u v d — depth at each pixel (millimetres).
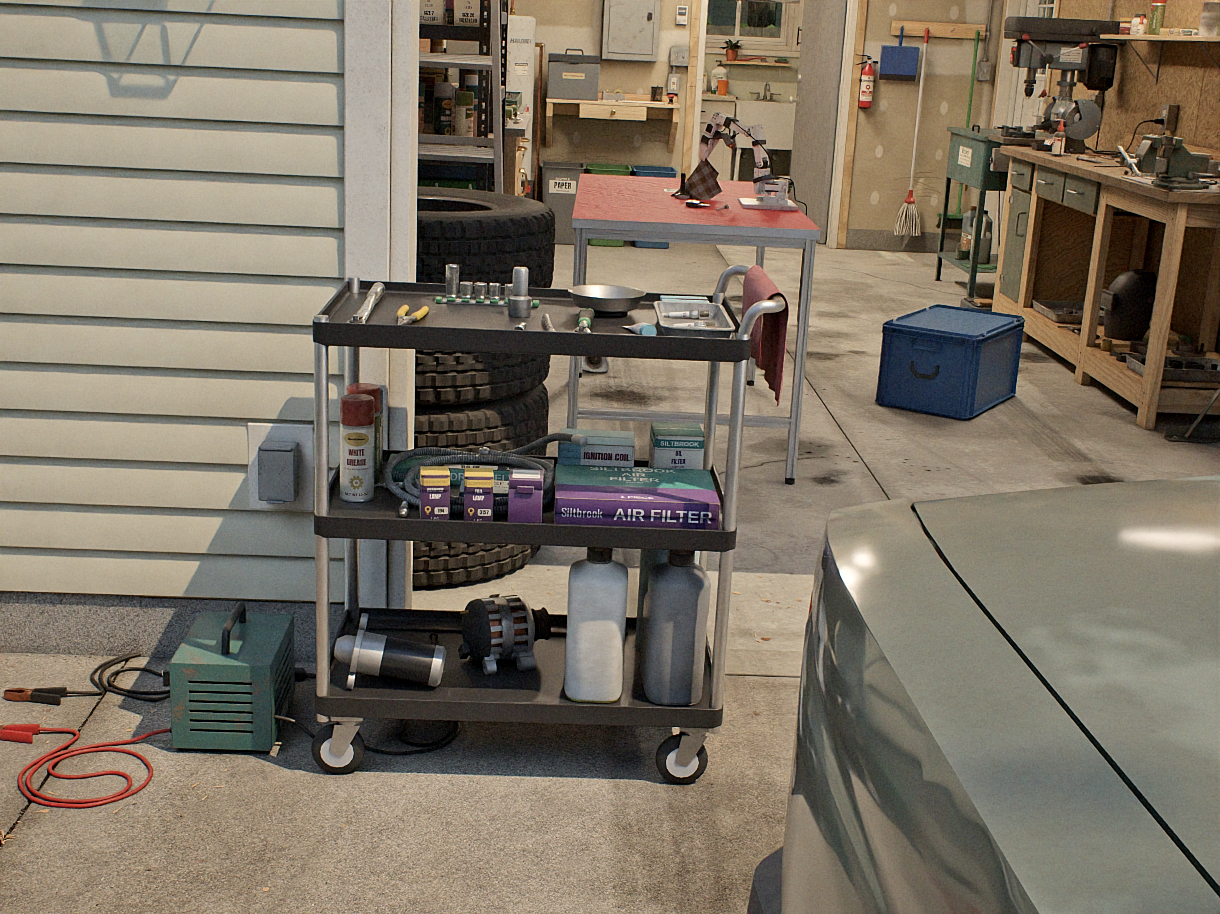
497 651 2955
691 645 2822
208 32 2948
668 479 2871
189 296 3091
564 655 3061
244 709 2875
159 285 3083
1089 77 7747
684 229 4596
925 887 673
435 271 3548
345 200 3034
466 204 3992
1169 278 5606
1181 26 7032
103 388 3139
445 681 2914
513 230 3633
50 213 3035
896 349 5858
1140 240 7238
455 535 2692
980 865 617
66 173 3023
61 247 3055
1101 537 974
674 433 2967
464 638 3014
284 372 3151
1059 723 696
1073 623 815
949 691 746
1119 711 705
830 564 1002
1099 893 559
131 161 3011
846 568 959
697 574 2807
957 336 5706
